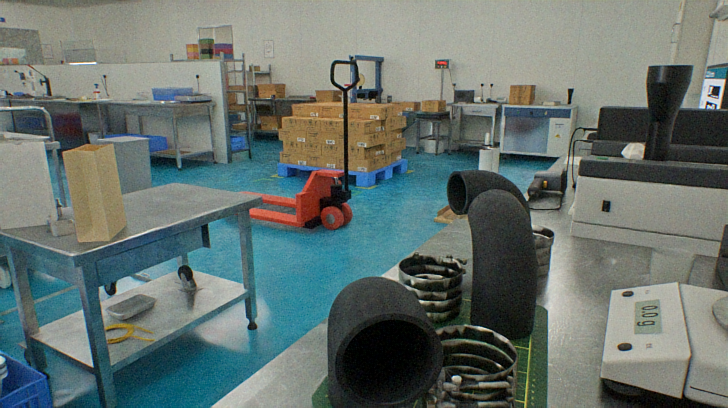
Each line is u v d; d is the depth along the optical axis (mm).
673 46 3487
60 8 11213
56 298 2418
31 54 10512
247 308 2099
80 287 1424
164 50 10119
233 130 8951
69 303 2365
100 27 10986
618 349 481
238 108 8828
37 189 1564
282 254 3026
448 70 7191
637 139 1263
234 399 465
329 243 3227
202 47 6236
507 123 6361
